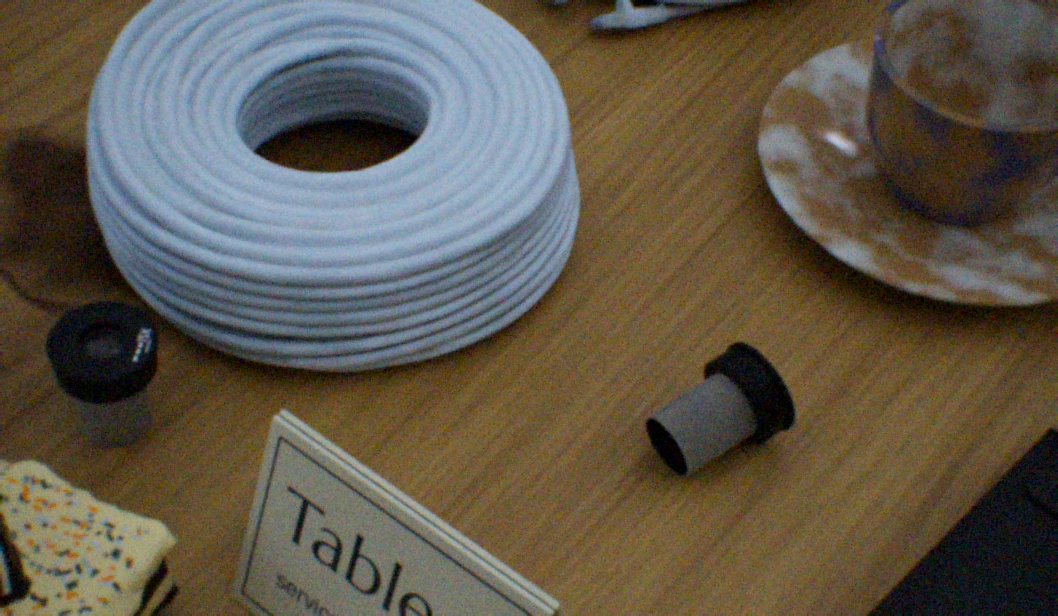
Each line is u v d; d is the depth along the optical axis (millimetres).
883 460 574
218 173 566
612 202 650
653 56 710
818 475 568
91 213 627
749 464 569
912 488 567
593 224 641
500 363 592
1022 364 607
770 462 571
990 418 589
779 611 532
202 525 539
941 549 521
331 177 566
